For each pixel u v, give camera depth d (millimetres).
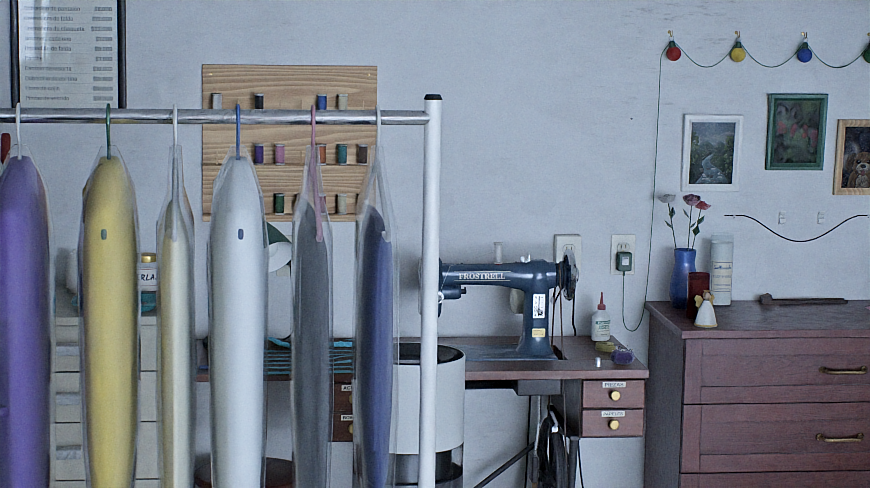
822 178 5351
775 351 4981
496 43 5176
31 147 5066
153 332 4760
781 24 5265
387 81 5155
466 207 5238
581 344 5168
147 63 5069
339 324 5246
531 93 5210
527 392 4863
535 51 5192
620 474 5417
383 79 5153
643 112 5257
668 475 5130
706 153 5285
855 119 5310
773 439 5028
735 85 5277
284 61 5113
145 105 5086
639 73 5238
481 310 5290
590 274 5312
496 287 5284
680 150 5287
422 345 3143
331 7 5105
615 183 5279
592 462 5400
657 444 5251
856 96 5325
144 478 4829
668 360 5126
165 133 5104
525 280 4988
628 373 4873
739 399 4990
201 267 5174
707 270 5352
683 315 5129
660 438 5217
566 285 5029
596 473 5407
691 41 5242
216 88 5090
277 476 4923
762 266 5370
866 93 5327
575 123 5238
